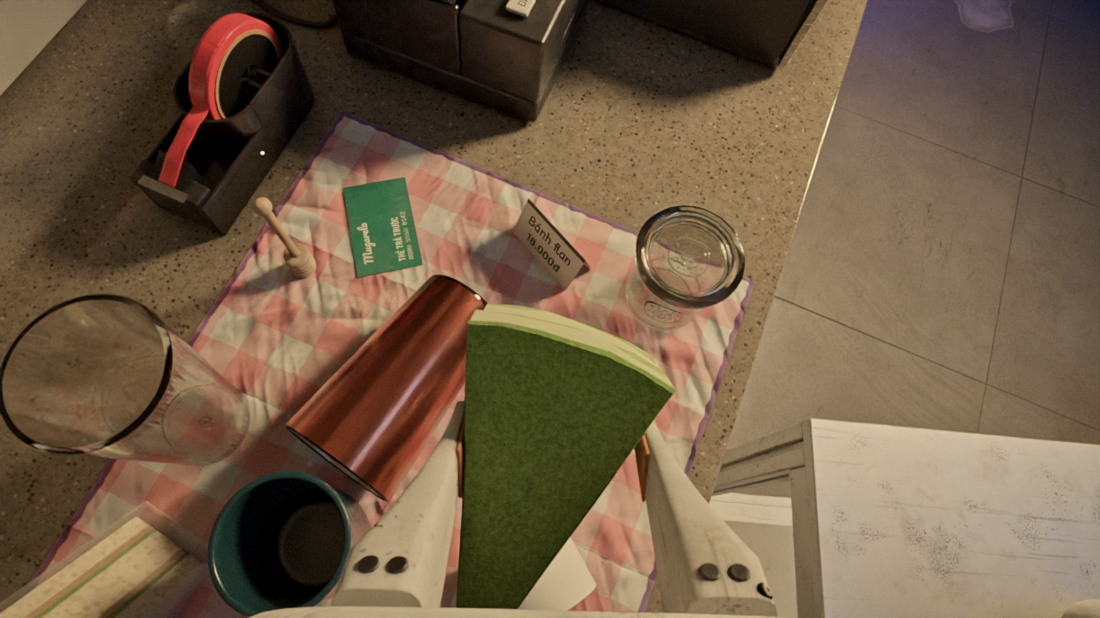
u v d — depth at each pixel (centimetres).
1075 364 154.3
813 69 65.4
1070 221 168.2
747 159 61.1
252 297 53.2
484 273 55.2
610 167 59.8
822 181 167.4
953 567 55.6
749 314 55.6
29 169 55.9
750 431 143.5
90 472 47.8
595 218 57.8
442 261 55.4
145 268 53.5
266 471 48.5
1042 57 187.3
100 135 57.5
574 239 56.9
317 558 45.7
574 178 59.2
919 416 147.3
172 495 47.5
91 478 47.6
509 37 51.4
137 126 58.0
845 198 166.1
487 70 56.0
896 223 164.5
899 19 188.6
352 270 54.5
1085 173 173.8
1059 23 192.2
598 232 57.3
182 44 61.4
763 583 13.5
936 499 57.5
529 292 54.9
